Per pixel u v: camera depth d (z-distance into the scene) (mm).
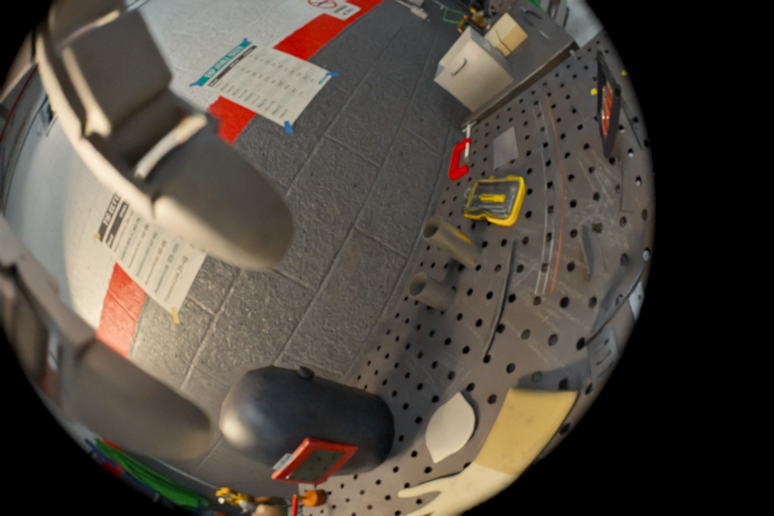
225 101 595
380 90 695
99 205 459
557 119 197
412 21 898
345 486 132
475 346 219
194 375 419
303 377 292
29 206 319
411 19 905
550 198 199
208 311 475
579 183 136
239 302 494
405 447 160
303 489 160
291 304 514
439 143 691
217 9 699
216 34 655
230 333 472
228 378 438
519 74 355
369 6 860
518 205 267
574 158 151
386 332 469
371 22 809
